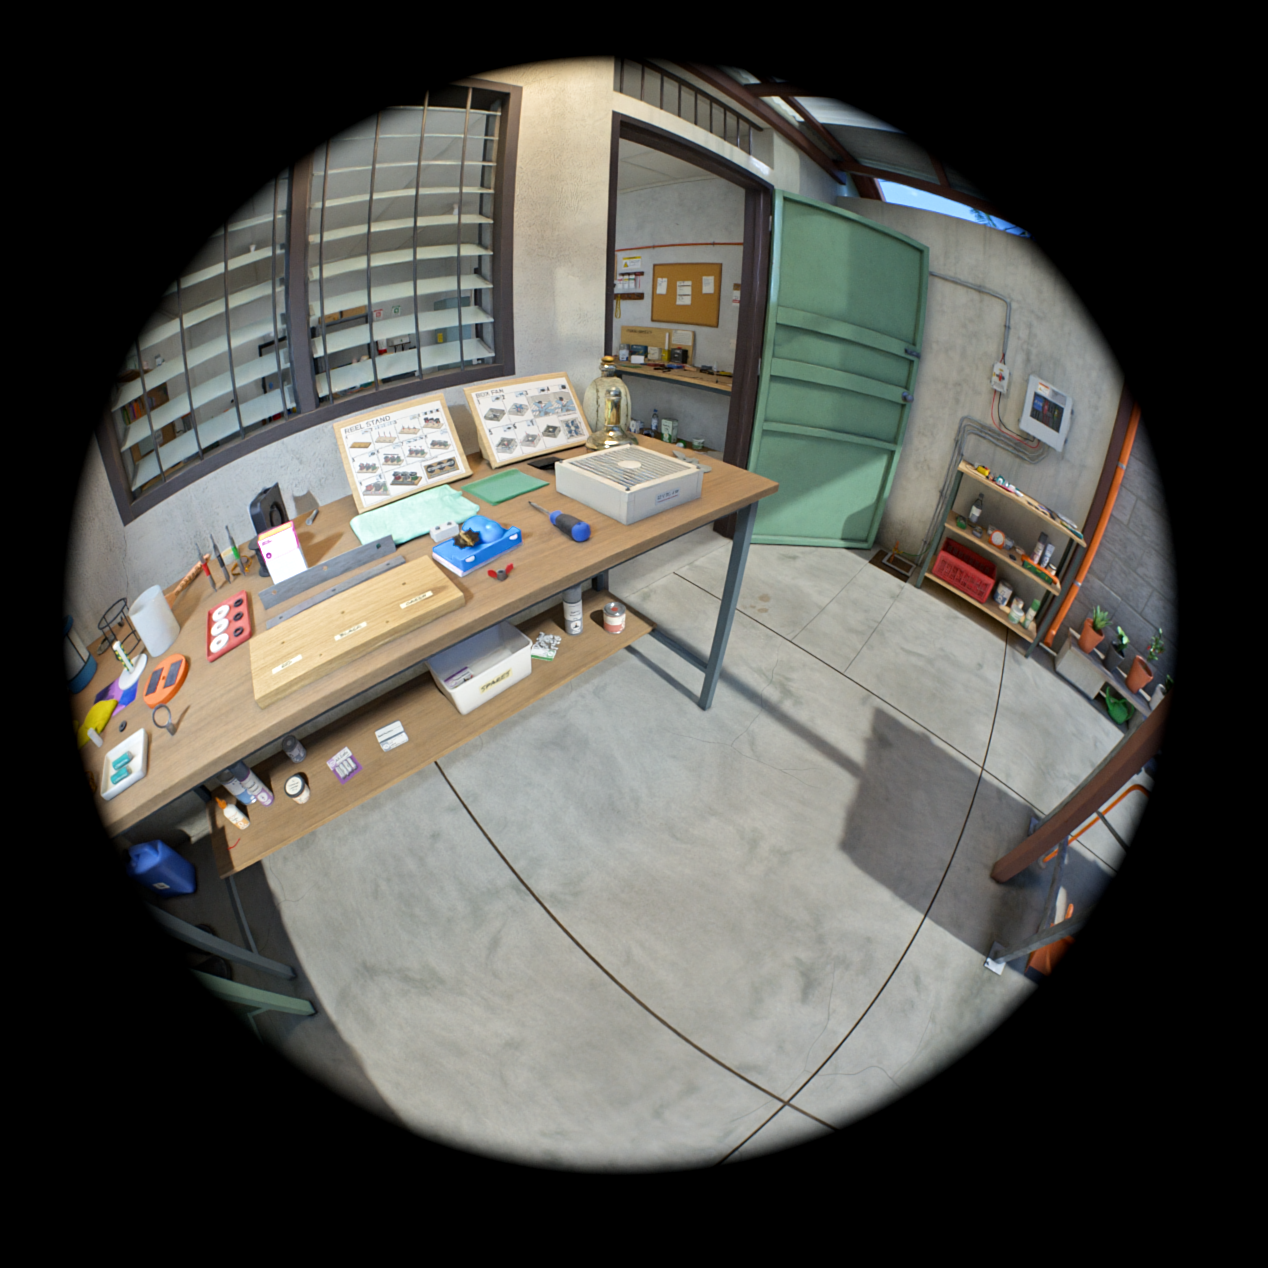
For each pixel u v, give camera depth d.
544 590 0.639
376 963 0.750
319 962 0.693
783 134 0.992
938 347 1.683
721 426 3.183
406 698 1.259
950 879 0.917
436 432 0.925
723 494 0.924
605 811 1.212
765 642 1.817
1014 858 0.793
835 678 1.650
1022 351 1.251
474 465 1.050
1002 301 1.173
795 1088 0.496
